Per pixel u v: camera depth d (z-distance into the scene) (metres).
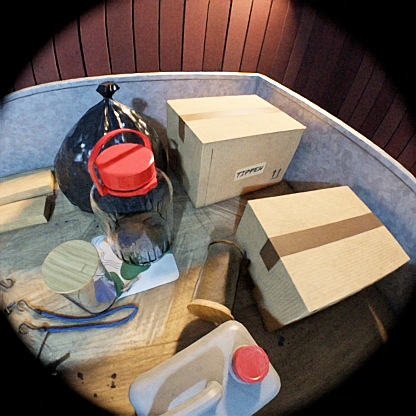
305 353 0.429
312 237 0.417
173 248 0.588
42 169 0.757
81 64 0.800
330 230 0.435
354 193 0.583
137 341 0.418
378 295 0.540
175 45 0.897
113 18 0.715
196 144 0.554
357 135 0.528
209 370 0.235
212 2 0.799
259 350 0.233
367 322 0.483
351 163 0.572
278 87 0.758
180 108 0.645
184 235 0.622
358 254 0.398
